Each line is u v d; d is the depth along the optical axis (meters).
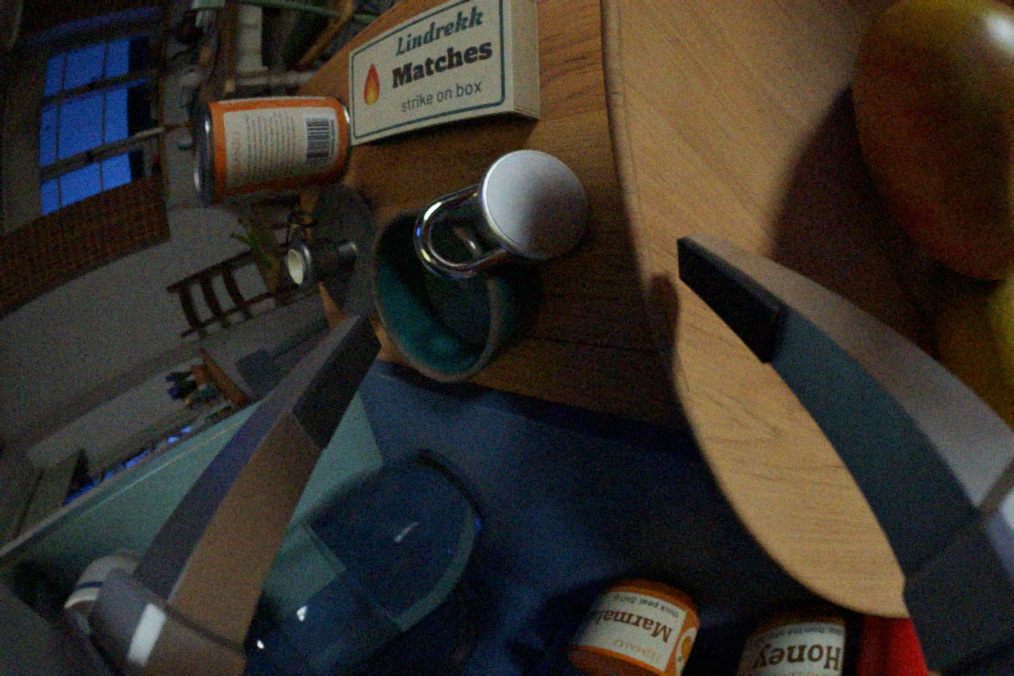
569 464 0.182
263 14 1.307
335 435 0.292
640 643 0.130
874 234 0.068
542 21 0.118
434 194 0.196
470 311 0.204
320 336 1.178
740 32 0.054
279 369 0.685
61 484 0.500
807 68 0.054
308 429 0.050
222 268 1.570
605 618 0.155
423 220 0.122
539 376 0.201
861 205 0.067
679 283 0.074
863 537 0.061
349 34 1.219
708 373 0.077
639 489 0.159
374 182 0.224
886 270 0.068
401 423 0.278
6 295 0.475
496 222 0.126
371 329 0.076
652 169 0.067
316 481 0.277
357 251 0.258
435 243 0.200
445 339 0.211
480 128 0.161
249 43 0.659
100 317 1.061
